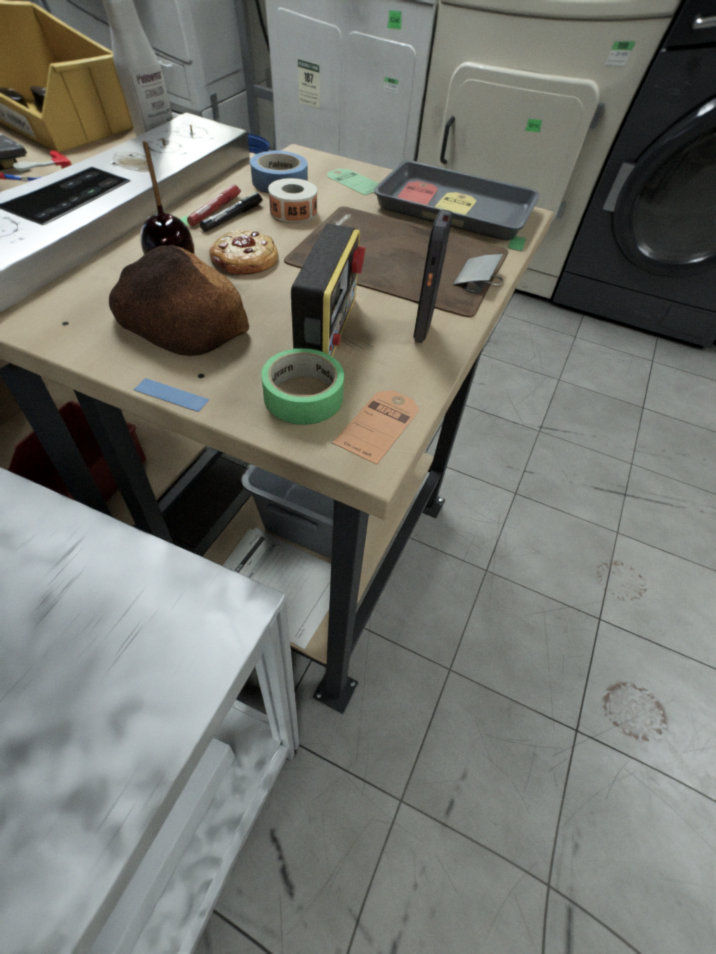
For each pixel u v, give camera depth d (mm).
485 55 1961
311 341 658
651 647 1453
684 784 1253
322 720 1284
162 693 571
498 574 1563
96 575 652
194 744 543
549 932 1079
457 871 1118
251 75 2713
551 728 1306
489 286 833
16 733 540
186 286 654
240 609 635
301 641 1191
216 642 609
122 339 702
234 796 1044
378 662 1379
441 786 1213
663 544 1668
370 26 2046
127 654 595
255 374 676
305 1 2098
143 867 889
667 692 1379
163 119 1167
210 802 1028
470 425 1943
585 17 1826
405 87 2108
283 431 618
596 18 1820
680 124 1845
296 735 1139
